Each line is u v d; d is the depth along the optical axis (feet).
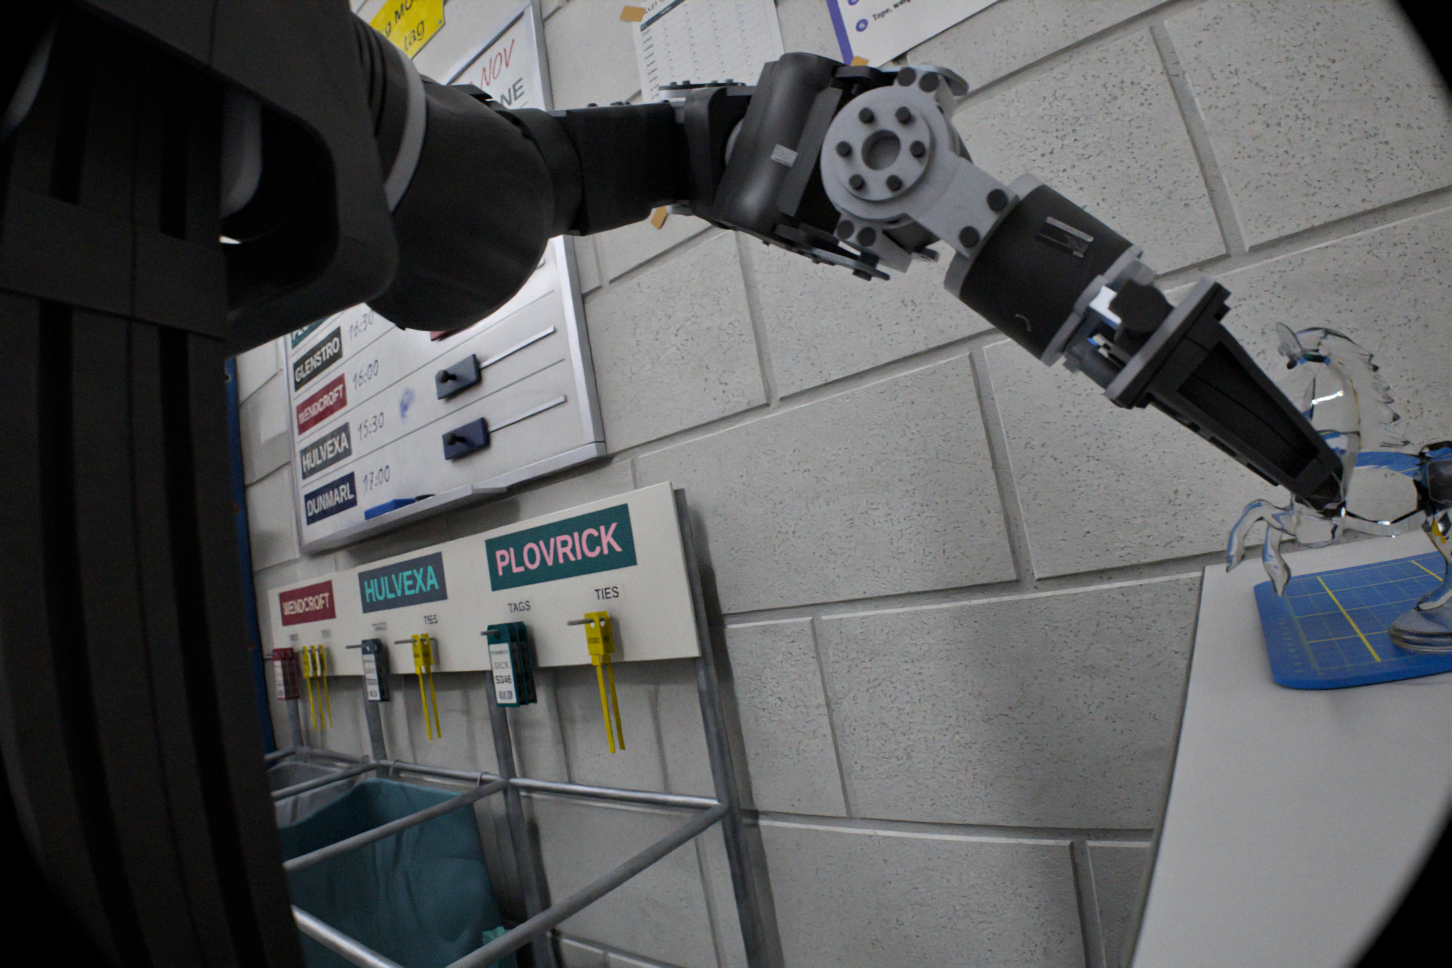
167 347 0.562
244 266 0.780
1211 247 1.716
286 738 5.334
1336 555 1.380
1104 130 1.865
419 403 3.887
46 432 0.453
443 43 3.881
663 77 2.840
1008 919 2.021
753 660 2.591
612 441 3.030
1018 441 2.025
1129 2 1.805
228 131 0.613
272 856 0.522
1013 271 0.842
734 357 2.635
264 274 0.772
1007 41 2.018
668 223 2.831
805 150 1.088
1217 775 0.558
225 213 0.625
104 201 0.494
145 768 0.446
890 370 2.276
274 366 5.343
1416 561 1.062
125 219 0.511
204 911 0.454
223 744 0.511
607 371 3.047
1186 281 1.766
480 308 1.068
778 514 2.521
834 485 2.385
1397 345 1.466
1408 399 1.454
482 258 1.005
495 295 1.076
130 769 0.436
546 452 3.222
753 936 2.436
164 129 0.585
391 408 4.079
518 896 3.482
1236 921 0.359
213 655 0.521
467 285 1.016
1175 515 1.778
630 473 2.964
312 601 4.540
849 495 2.351
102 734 0.423
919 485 2.205
